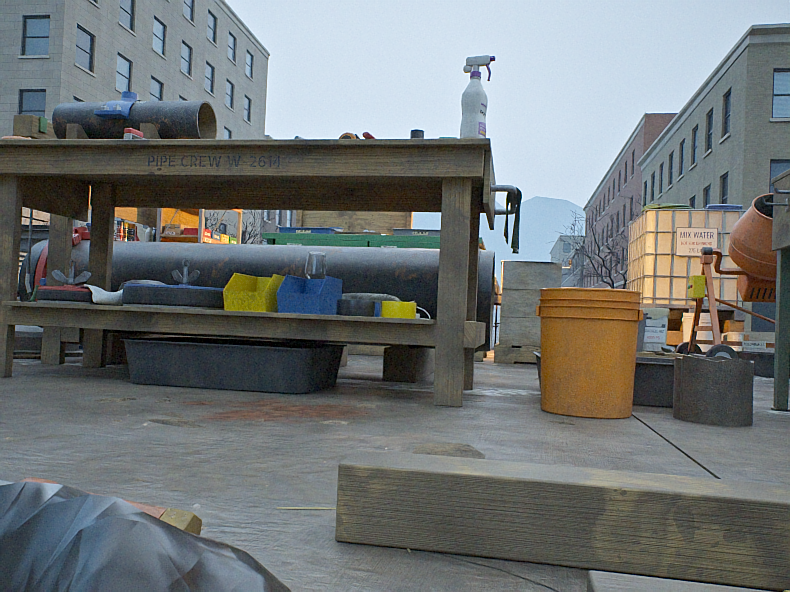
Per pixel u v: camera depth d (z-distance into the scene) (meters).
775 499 0.677
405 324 2.065
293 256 2.933
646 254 7.107
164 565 0.278
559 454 1.336
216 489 0.954
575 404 1.921
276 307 2.233
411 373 2.759
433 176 2.029
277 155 2.120
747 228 4.655
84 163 2.240
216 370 2.199
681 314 7.243
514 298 4.616
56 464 1.067
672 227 7.001
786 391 2.343
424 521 0.734
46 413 1.569
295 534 0.772
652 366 2.280
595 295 1.904
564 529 0.707
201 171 2.164
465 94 2.004
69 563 0.278
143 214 6.351
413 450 1.306
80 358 3.306
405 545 0.736
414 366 2.758
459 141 1.986
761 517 0.674
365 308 2.093
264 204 2.778
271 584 0.337
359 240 4.786
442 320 2.045
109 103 2.590
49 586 0.277
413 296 2.765
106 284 2.854
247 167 2.136
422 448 1.316
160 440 1.297
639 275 7.304
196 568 0.304
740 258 4.734
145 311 2.179
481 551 0.721
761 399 2.757
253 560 0.345
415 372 2.759
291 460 1.166
